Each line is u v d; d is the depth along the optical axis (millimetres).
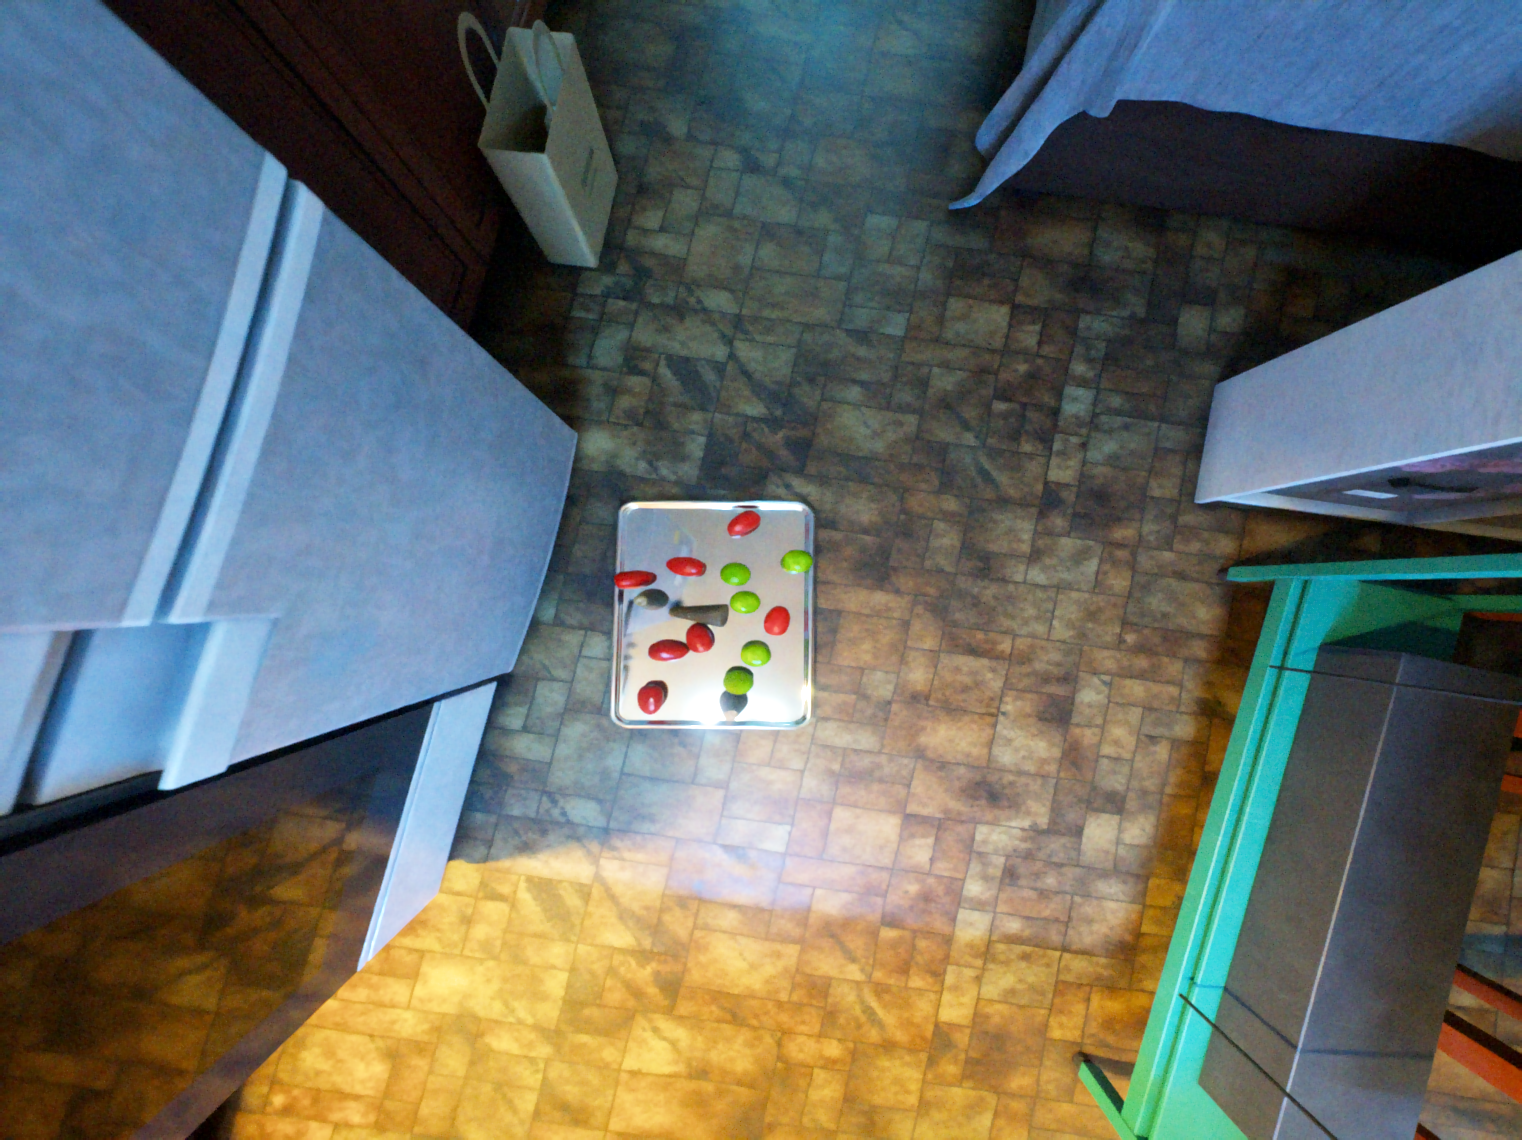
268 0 464
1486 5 599
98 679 315
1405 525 903
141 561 285
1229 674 913
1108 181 898
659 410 943
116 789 360
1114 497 937
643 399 945
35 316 225
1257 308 967
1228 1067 691
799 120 990
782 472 936
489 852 880
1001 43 1006
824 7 1009
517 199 806
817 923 875
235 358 308
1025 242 974
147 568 289
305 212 335
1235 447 878
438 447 508
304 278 341
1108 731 904
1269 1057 653
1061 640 916
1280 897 703
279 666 393
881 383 950
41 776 302
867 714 903
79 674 306
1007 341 959
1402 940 640
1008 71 1002
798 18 1007
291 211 330
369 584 460
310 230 340
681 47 1000
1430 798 654
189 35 421
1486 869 890
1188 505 937
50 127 219
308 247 341
